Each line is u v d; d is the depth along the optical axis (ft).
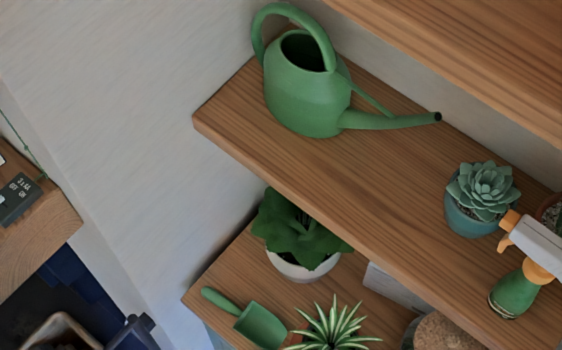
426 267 2.691
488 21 1.558
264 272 4.293
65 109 2.283
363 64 3.129
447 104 2.919
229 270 4.299
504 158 2.924
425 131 2.983
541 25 1.552
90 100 2.367
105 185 2.797
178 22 2.520
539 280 2.227
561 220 2.462
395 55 2.915
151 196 3.203
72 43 2.115
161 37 2.489
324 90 2.689
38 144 2.389
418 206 2.815
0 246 2.688
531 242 2.119
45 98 2.167
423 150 2.938
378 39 2.914
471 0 1.587
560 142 1.506
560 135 1.490
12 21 1.863
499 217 2.613
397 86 3.073
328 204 2.820
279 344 4.078
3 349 6.632
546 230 2.133
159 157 3.035
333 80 2.680
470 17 1.563
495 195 2.532
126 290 4.273
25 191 2.712
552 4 1.581
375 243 2.739
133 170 2.913
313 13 3.102
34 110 2.158
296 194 2.846
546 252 2.104
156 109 2.765
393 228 2.769
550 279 2.214
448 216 2.670
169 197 3.373
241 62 3.132
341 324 3.634
